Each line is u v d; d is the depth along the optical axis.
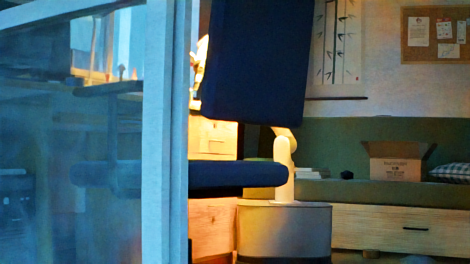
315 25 4.376
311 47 4.413
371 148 3.568
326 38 4.353
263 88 1.564
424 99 4.108
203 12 3.882
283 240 2.991
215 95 1.423
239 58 1.457
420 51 4.054
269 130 4.450
